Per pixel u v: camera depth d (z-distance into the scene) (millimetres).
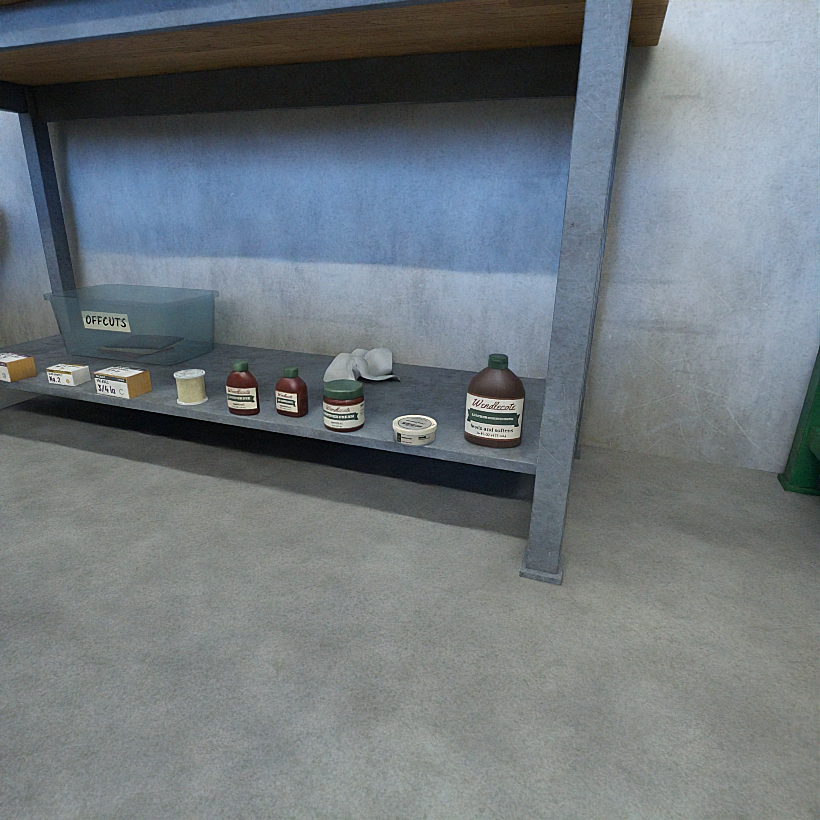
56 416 1514
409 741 612
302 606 816
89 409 1569
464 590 857
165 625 773
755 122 1067
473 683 689
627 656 733
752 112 1064
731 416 1255
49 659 710
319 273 1484
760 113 1060
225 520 1034
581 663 721
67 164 1644
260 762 585
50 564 897
